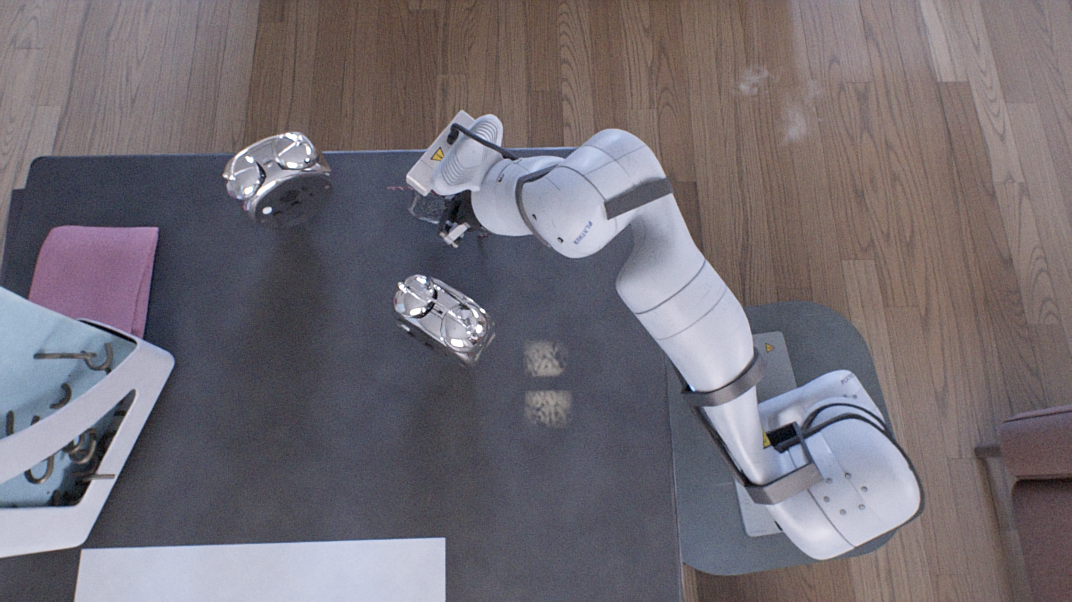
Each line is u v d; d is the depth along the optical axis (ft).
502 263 2.844
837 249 5.358
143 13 6.080
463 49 5.935
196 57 5.938
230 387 2.701
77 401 2.208
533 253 2.856
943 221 5.419
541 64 5.882
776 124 5.689
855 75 5.822
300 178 2.556
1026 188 5.497
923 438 4.924
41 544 2.270
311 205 2.759
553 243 1.656
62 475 2.458
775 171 5.562
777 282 5.282
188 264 2.856
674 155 5.613
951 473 4.850
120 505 2.572
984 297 5.231
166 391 2.699
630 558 2.501
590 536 2.525
